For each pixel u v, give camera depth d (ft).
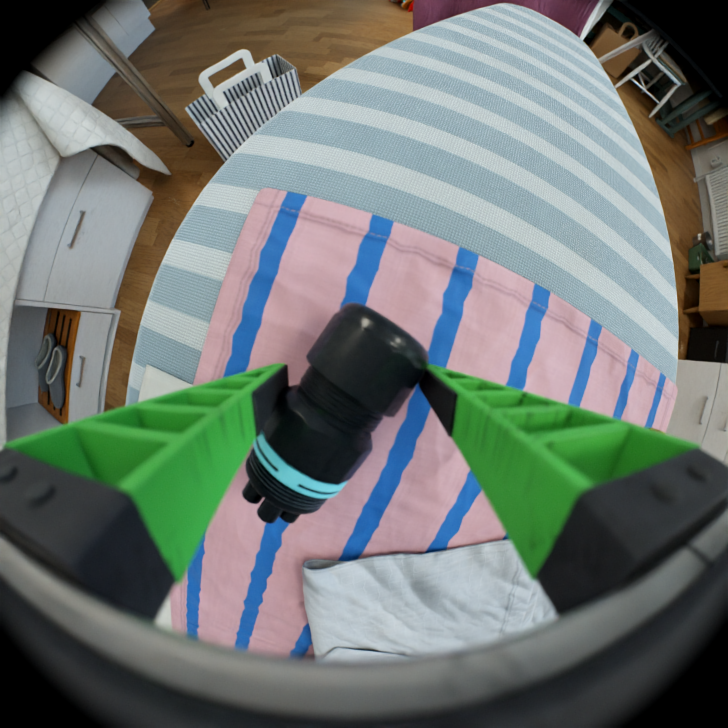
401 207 0.373
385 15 2.788
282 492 0.274
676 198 3.086
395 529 0.407
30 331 2.173
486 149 0.363
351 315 0.274
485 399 0.221
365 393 0.262
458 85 0.349
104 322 2.986
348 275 0.378
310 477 0.268
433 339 0.386
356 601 0.395
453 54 0.340
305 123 0.358
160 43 2.694
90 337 2.783
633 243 0.374
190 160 3.084
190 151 3.069
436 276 0.379
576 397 0.395
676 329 0.389
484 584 0.406
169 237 3.188
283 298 0.380
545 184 0.367
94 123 1.188
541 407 0.183
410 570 0.401
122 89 2.819
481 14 0.318
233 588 0.420
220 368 0.387
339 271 0.378
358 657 0.408
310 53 2.912
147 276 3.227
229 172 0.364
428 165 0.367
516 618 0.420
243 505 0.403
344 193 0.370
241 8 2.664
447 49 0.338
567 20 0.371
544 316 0.384
